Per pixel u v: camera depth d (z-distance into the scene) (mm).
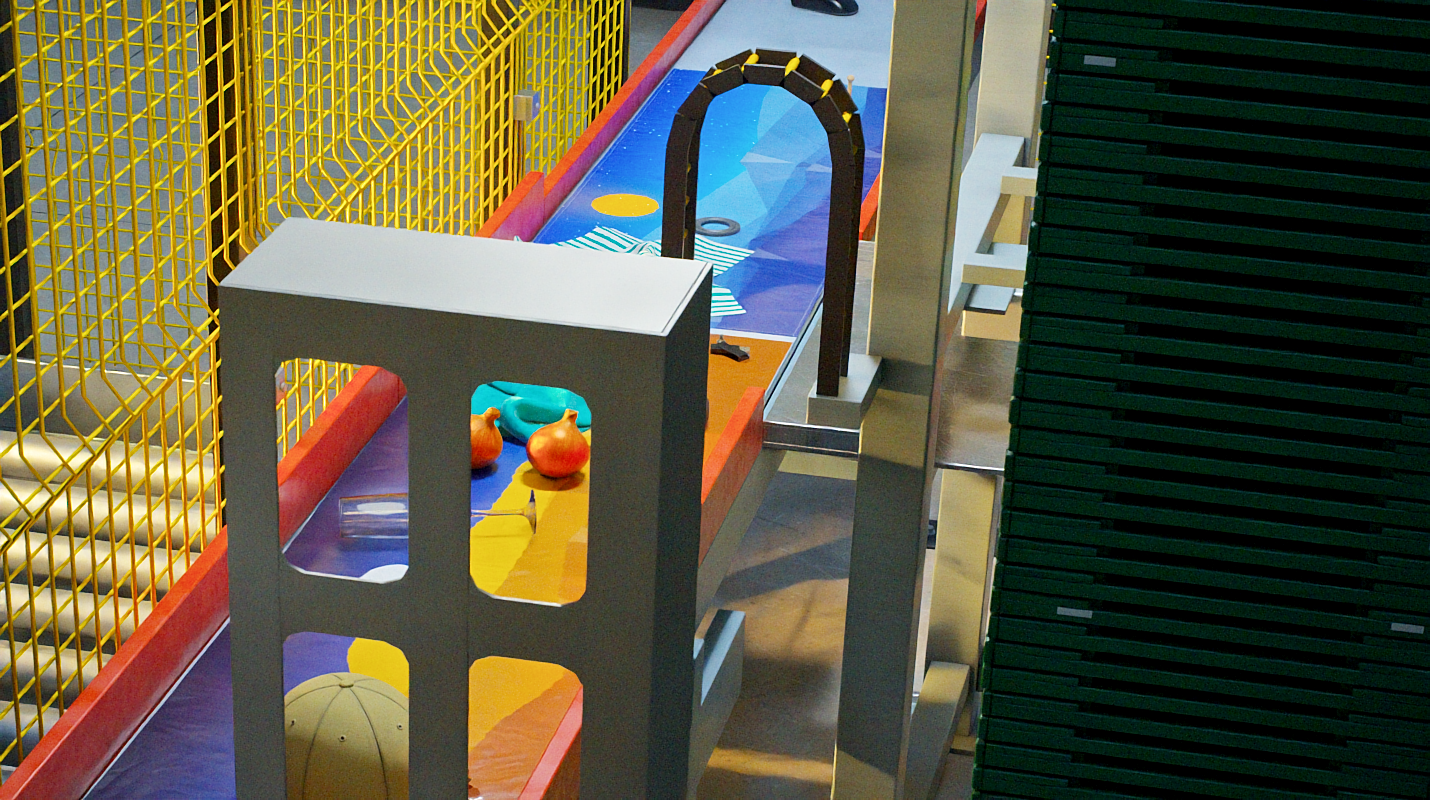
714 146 4845
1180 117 2551
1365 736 2741
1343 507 2639
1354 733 2742
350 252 2001
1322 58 2454
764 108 5022
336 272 1969
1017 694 2802
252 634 2066
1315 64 2514
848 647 3822
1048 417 2655
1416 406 2578
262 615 2057
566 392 3871
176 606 3231
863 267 4394
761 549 5463
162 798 3039
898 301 3583
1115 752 2803
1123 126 2517
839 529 5546
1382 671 2705
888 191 3520
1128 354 2621
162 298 5666
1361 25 2433
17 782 2902
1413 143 2511
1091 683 2790
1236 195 2526
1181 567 2699
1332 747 2753
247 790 2130
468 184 7104
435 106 7598
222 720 3180
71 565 3137
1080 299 2600
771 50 3390
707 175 4723
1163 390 2654
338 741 2976
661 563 1987
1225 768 2787
